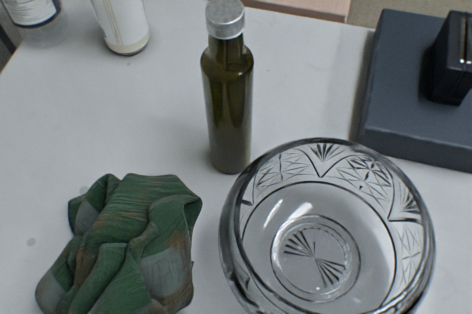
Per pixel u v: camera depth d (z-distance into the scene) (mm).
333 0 740
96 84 646
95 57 672
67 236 536
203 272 509
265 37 679
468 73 498
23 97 640
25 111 628
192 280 505
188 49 673
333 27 684
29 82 653
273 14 702
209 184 562
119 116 618
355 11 1974
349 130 594
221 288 500
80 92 640
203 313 487
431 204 539
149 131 604
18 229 542
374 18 1949
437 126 533
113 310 397
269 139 591
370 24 1933
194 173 571
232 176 567
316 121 602
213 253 519
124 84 645
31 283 510
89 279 426
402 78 570
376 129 535
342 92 624
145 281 431
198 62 660
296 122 603
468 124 533
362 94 621
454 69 499
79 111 624
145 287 407
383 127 535
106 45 683
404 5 1981
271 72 646
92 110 624
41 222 546
